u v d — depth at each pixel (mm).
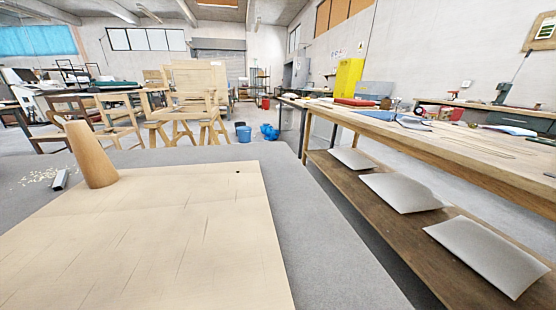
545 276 601
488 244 673
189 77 3807
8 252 150
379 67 3508
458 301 554
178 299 128
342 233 214
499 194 425
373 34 3575
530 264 586
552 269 625
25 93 3459
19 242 162
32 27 7207
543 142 603
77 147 233
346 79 4041
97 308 117
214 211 225
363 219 1227
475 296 564
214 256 165
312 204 267
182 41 9116
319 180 1737
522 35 1531
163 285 137
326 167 1569
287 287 139
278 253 169
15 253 150
